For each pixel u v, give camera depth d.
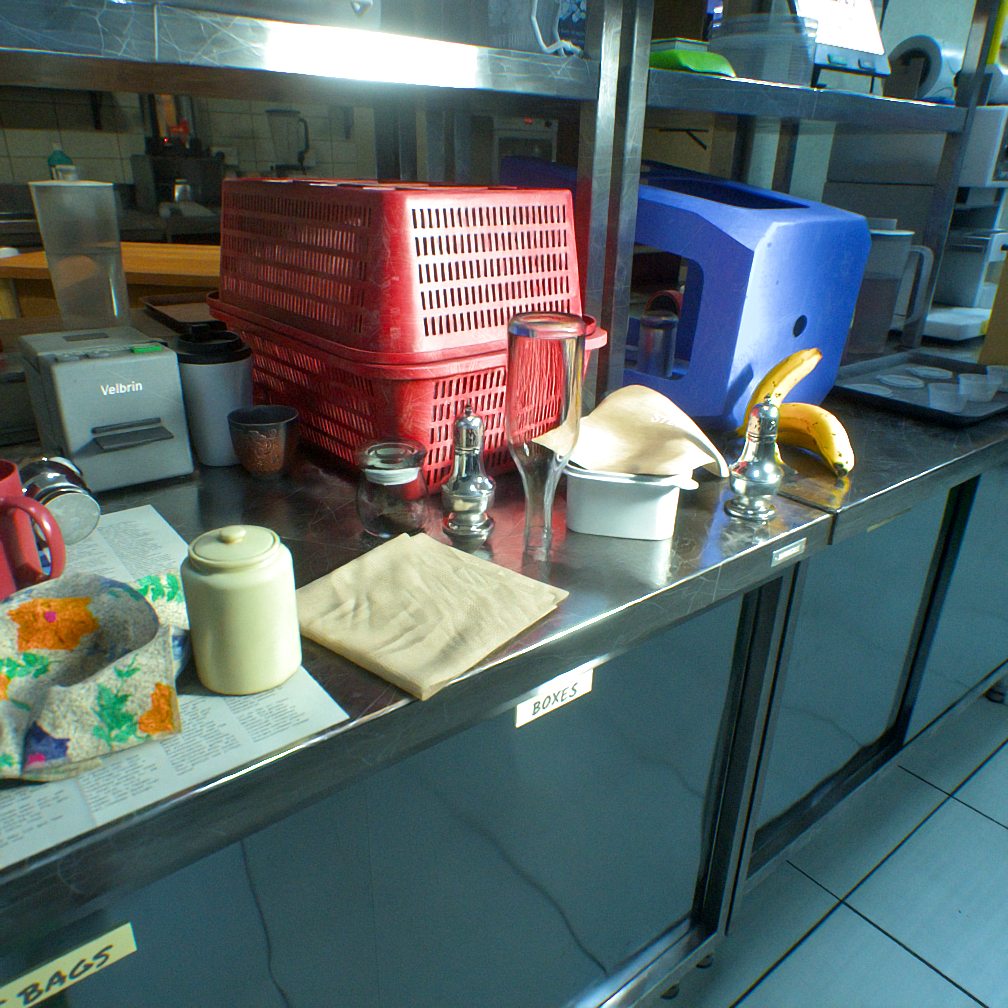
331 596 0.633
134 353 0.801
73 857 0.406
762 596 0.888
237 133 3.642
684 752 0.900
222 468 0.898
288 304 0.868
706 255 0.971
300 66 0.675
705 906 1.091
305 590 0.634
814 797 1.294
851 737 1.308
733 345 0.978
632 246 0.991
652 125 1.399
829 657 1.138
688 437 0.820
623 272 0.997
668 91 0.944
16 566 0.618
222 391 0.861
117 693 0.453
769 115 1.072
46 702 0.445
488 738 0.670
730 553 0.729
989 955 1.244
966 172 1.520
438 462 0.819
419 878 0.674
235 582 0.487
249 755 0.469
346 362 0.763
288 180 0.945
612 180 0.959
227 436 0.887
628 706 0.792
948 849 1.437
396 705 0.517
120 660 0.464
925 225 1.599
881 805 1.532
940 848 1.438
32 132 3.167
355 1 0.621
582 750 0.767
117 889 0.463
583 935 0.894
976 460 1.021
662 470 0.708
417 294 0.743
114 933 0.474
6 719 0.448
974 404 1.204
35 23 0.556
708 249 0.967
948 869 1.395
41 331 1.270
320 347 0.793
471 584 0.655
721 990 1.181
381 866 0.639
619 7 0.860
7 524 0.605
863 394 1.189
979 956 1.242
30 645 0.497
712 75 0.983
